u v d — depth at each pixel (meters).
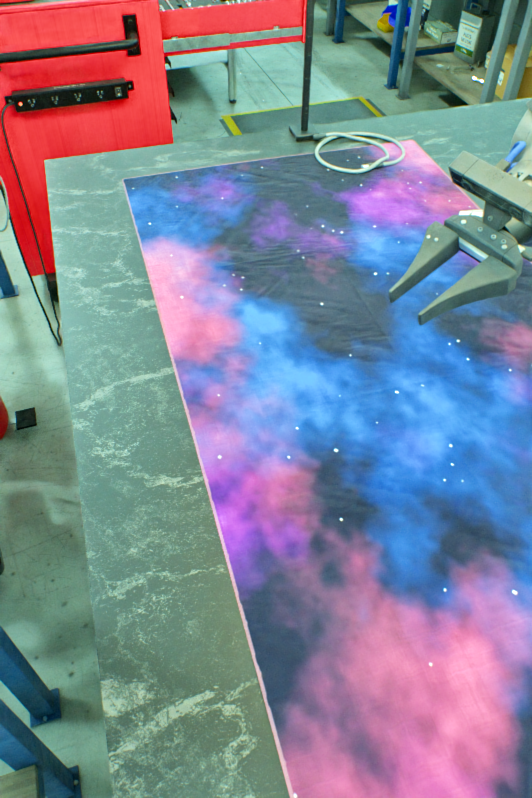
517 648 0.683
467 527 0.786
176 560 0.756
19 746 1.046
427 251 0.732
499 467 0.849
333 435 0.886
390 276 1.139
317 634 0.694
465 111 1.619
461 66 3.587
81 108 1.963
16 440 2.007
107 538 0.776
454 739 0.623
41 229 2.204
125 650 0.683
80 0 1.768
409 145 1.488
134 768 0.606
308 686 0.656
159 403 0.928
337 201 1.315
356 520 0.793
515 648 0.683
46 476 1.912
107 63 1.896
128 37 1.848
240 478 0.836
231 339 1.022
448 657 0.677
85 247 1.200
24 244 2.223
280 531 0.782
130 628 0.699
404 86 3.757
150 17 1.846
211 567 0.750
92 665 1.532
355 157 1.446
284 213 1.282
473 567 0.749
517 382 0.958
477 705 0.645
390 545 0.769
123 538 0.776
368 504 0.809
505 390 0.947
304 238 1.221
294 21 2.050
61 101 1.897
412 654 0.679
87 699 1.479
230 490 0.823
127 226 1.250
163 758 0.612
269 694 0.651
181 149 1.473
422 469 0.847
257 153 1.460
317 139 1.500
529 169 0.711
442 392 0.943
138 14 1.831
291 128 1.523
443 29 3.817
